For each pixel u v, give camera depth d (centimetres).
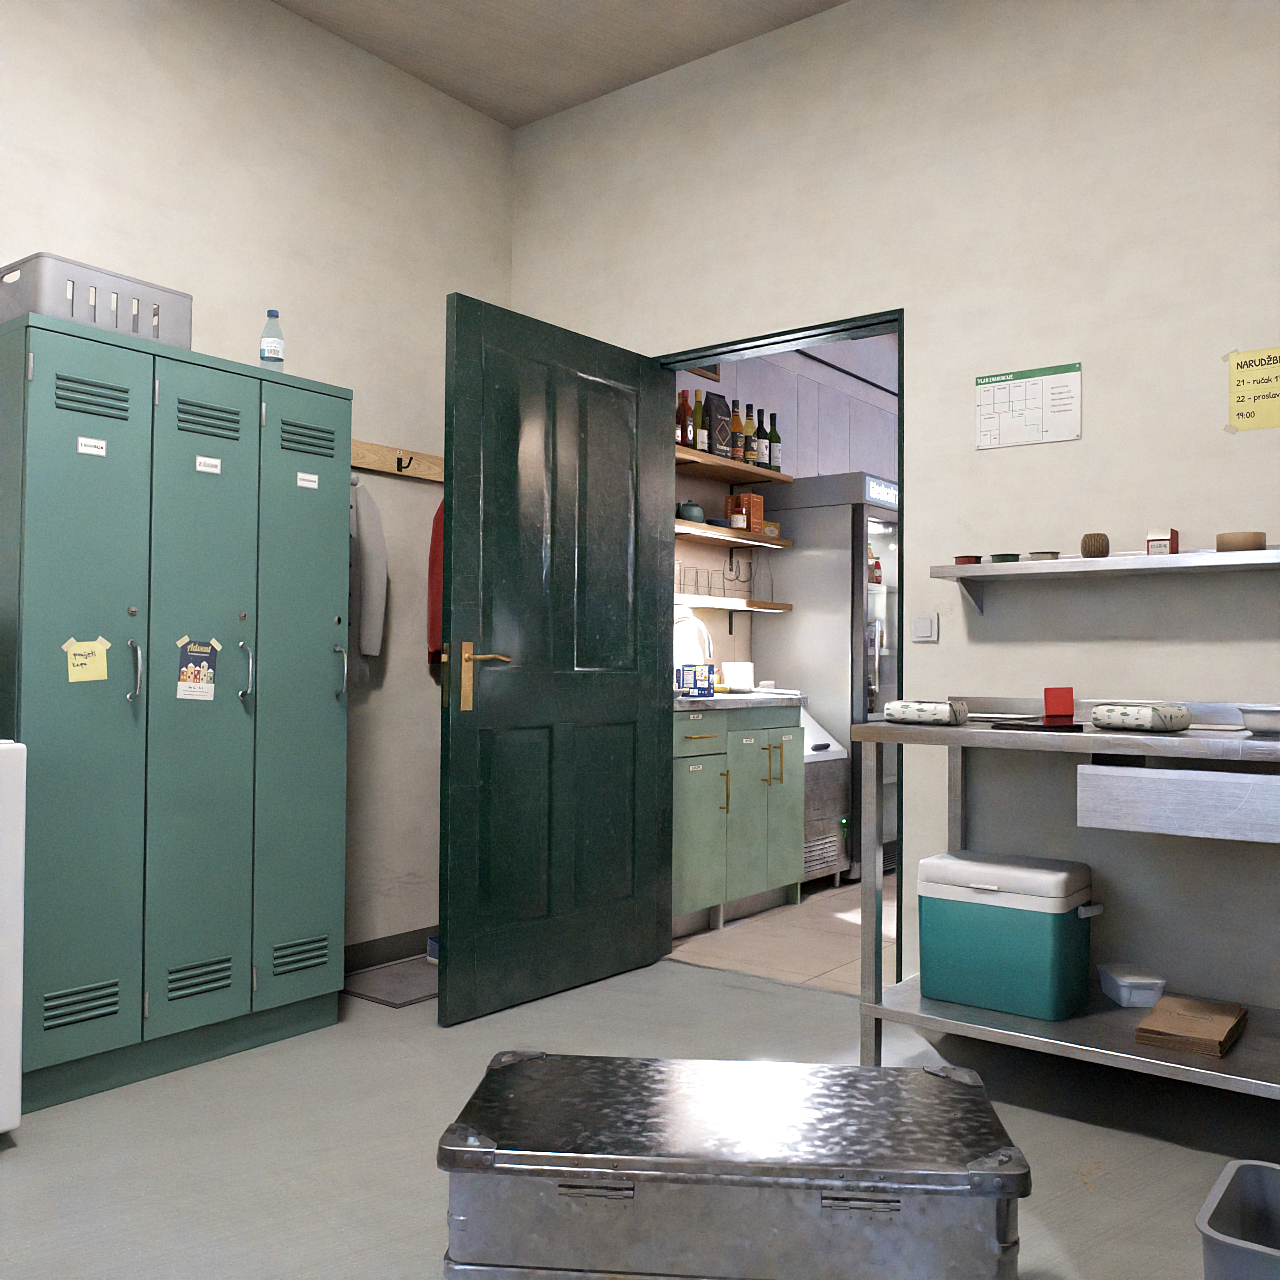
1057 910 265.2
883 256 347.0
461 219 421.8
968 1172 151.7
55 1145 239.2
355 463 380.0
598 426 372.1
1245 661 284.2
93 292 312.2
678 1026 324.4
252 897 299.7
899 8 345.5
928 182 338.6
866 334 364.7
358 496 375.0
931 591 335.2
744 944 421.8
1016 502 320.4
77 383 263.3
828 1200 153.1
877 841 279.7
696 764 430.3
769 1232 154.7
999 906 273.0
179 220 332.5
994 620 323.5
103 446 268.0
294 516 310.1
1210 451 290.2
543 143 434.1
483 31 374.6
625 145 409.6
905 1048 306.6
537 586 349.9
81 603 263.7
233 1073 283.3
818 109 361.8
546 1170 156.1
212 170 341.1
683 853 423.2
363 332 385.6
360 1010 336.6
